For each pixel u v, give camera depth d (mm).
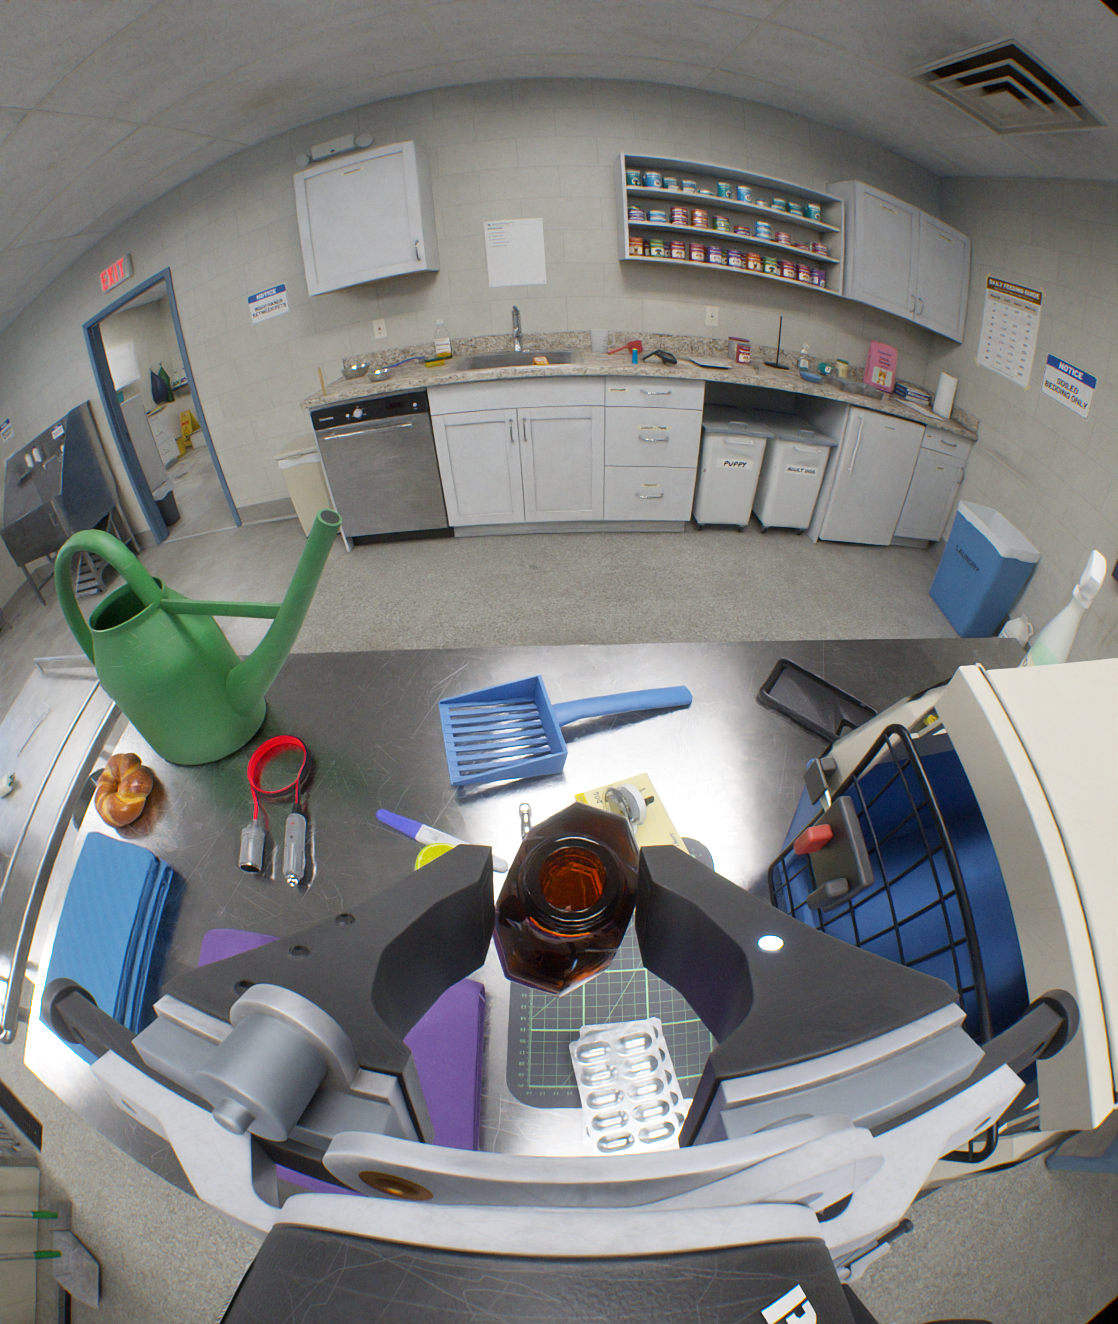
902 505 2076
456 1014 269
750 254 1576
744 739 468
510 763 455
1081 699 129
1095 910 59
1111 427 627
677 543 2375
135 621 359
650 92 1004
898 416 1763
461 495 2271
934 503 2040
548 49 697
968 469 1799
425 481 2210
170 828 411
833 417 1920
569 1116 230
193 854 391
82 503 2239
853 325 1852
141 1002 257
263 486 2790
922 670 509
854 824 210
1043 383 972
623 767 458
